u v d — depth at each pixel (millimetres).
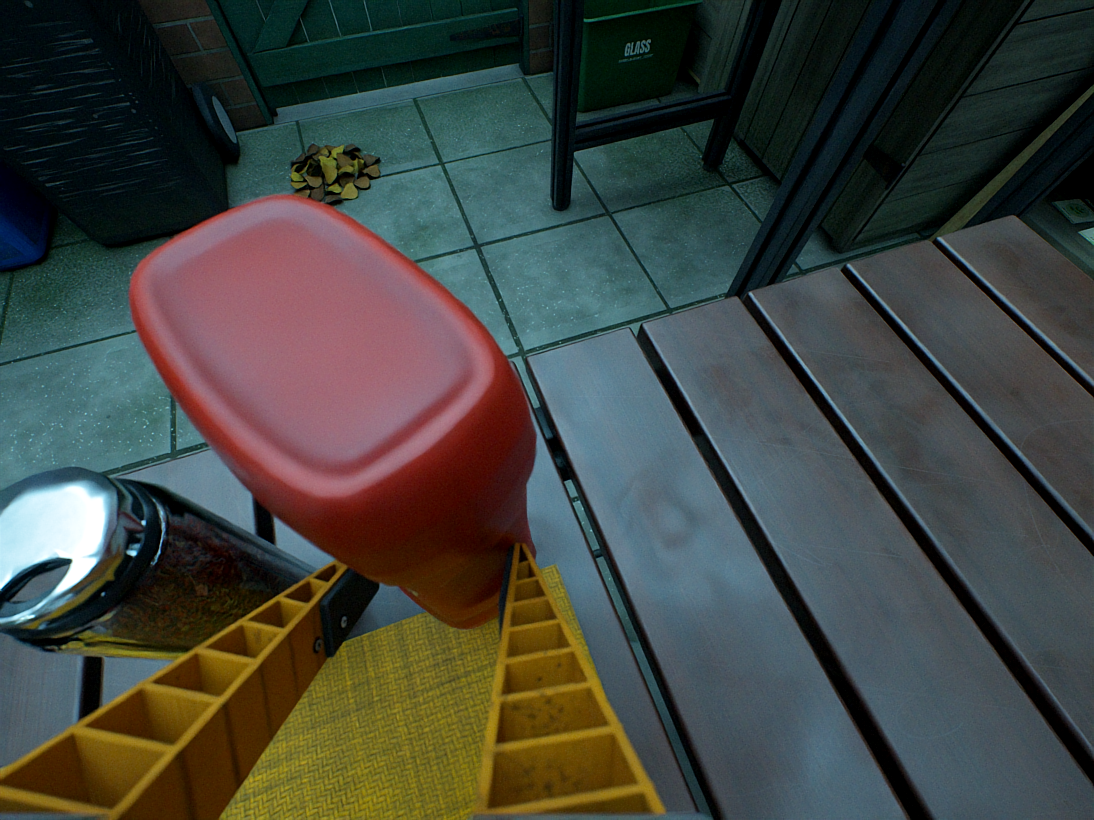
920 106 1004
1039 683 201
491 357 73
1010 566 223
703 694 198
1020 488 241
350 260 86
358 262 86
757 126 1436
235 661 86
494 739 67
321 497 62
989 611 214
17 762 65
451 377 73
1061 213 1174
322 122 1602
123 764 69
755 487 241
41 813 59
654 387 268
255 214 92
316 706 195
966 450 251
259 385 73
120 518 107
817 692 199
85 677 202
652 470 245
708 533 230
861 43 451
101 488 110
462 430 68
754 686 200
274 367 74
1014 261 314
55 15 891
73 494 109
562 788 69
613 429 256
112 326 1200
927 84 979
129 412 1085
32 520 106
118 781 70
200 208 1296
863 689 199
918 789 184
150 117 1080
